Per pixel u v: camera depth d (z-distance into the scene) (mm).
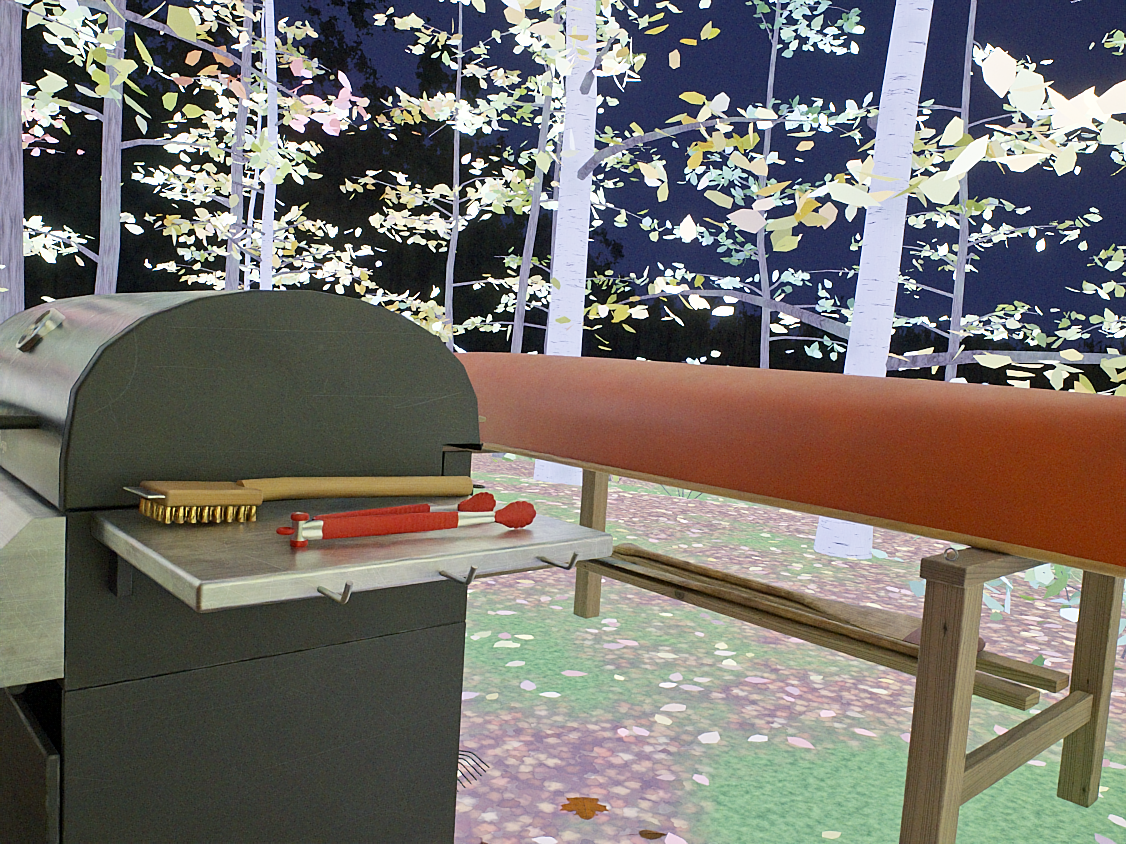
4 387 1136
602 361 2772
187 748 987
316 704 1089
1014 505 1755
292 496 953
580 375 2690
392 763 1171
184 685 979
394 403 1117
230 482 933
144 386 918
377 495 1035
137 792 955
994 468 1784
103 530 857
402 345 1116
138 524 851
